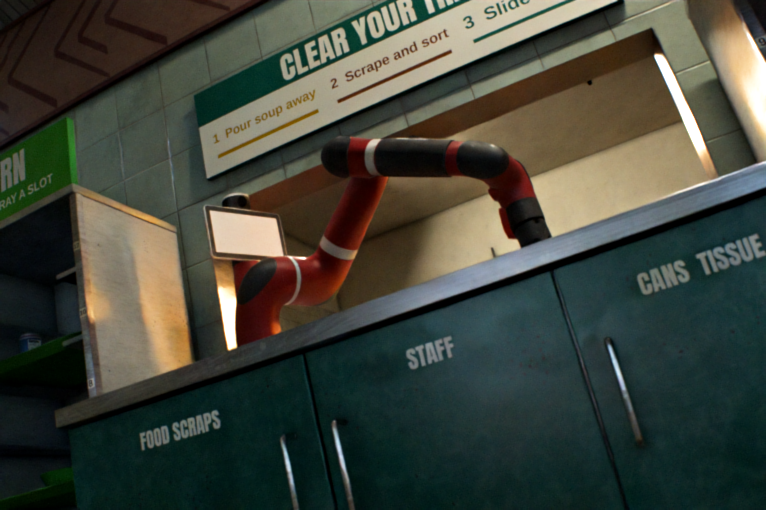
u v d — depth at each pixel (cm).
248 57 228.8
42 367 188.1
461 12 198.9
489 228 566.3
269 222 210.4
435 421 115.9
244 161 217.4
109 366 171.2
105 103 251.2
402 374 119.8
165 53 242.7
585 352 108.9
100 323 173.4
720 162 164.8
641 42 184.4
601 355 107.9
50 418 212.7
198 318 214.2
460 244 573.0
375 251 601.4
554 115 471.4
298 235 563.9
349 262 201.8
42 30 273.5
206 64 235.5
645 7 180.1
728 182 104.0
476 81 194.8
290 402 126.9
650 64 434.3
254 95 221.5
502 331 114.7
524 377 111.8
